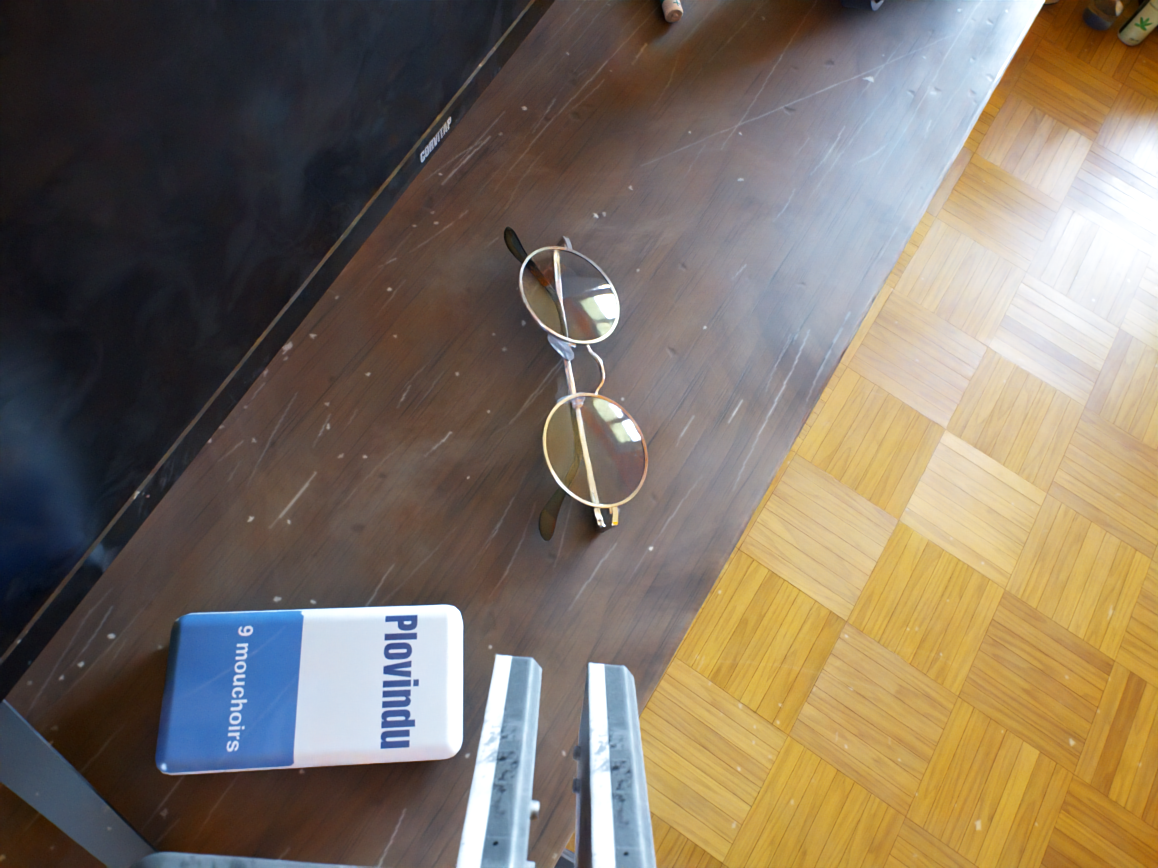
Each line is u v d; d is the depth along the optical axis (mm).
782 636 1101
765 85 439
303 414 342
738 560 1131
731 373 374
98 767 287
